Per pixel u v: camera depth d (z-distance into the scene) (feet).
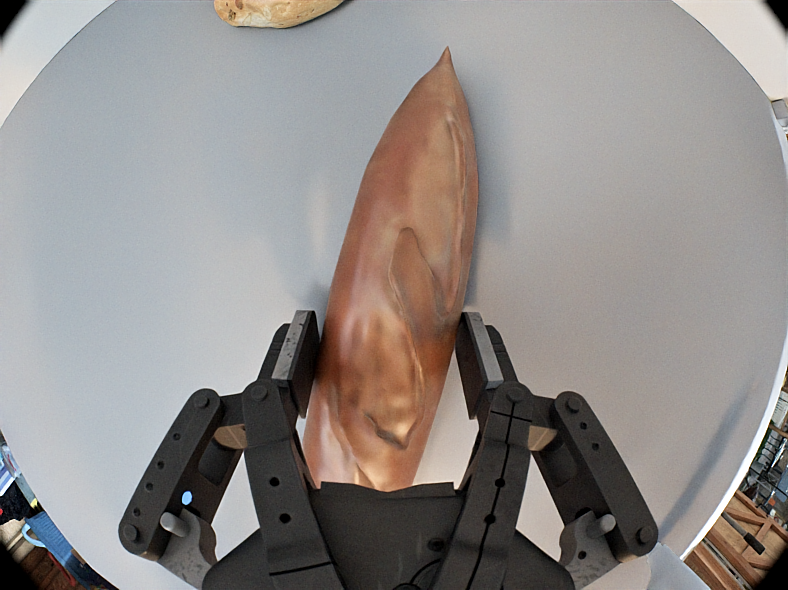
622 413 0.474
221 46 0.363
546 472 0.248
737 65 0.330
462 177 0.318
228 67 0.372
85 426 0.464
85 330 0.427
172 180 0.397
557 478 0.238
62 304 0.417
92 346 0.432
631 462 0.498
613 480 0.171
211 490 0.206
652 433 0.489
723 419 0.516
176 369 0.440
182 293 0.423
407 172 0.315
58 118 0.341
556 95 0.392
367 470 0.340
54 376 0.443
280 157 0.400
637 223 0.423
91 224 0.397
